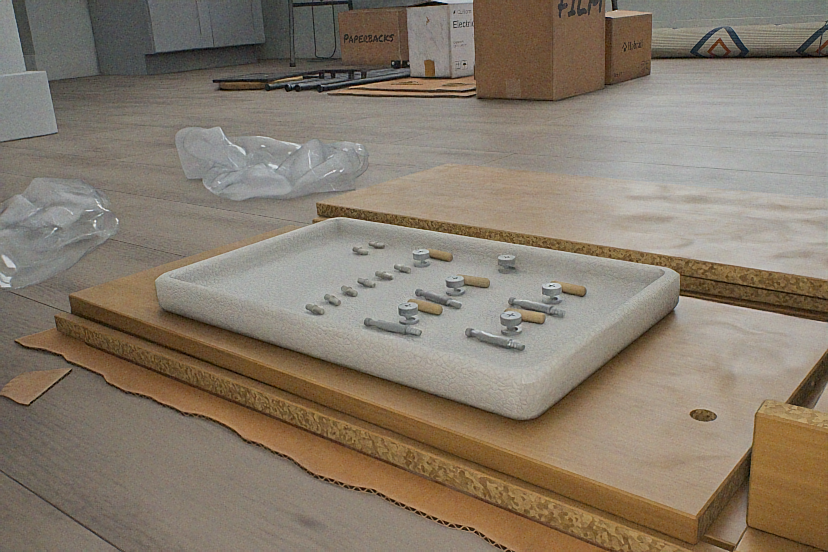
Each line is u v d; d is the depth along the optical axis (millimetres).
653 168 1286
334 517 452
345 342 535
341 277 696
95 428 568
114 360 673
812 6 3168
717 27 3173
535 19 2148
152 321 655
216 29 4478
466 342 547
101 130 2176
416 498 458
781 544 349
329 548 426
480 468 449
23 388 633
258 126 2060
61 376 650
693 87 2299
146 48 4256
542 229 787
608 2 3682
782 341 546
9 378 659
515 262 692
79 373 660
